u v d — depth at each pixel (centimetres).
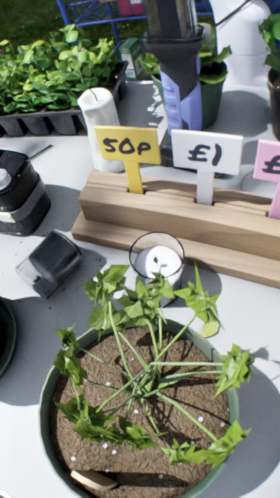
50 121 53.0
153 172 40.3
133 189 33.0
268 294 26.2
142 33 196.6
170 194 31.0
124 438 15.1
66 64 42.6
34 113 50.0
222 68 34.5
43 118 51.1
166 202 30.6
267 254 26.0
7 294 40.8
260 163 21.1
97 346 23.1
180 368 19.4
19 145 56.7
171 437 17.3
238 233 26.4
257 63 43.2
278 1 58.1
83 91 45.6
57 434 20.8
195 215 28.4
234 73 47.6
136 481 17.0
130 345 20.0
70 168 47.7
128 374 20.4
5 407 33.2
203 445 16.4
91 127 38.4
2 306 39.3
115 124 37.7
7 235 46.1
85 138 49.9
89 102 36.8
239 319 26.7
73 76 40.5
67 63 42.6
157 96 48.0
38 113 49.5
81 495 17.1
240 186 33.2
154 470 16.9
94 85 41.5
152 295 18.4
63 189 46.0
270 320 25.1
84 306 35.3
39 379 33.3
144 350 21.2
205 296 14.7
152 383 19.2
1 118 54.1
